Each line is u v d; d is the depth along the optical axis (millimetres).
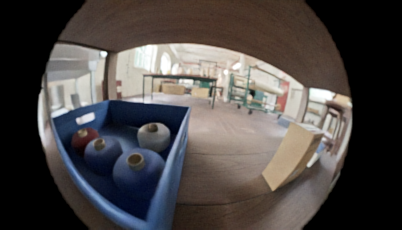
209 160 239
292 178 102
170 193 69
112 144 133
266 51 244
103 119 278
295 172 90
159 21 171
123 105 318
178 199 117
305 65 151
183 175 179
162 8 114
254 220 56
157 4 95
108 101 303
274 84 2131
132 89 2952
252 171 188
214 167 213
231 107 2482
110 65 330
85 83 909
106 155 104
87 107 180
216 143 332
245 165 215
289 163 98
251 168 200
